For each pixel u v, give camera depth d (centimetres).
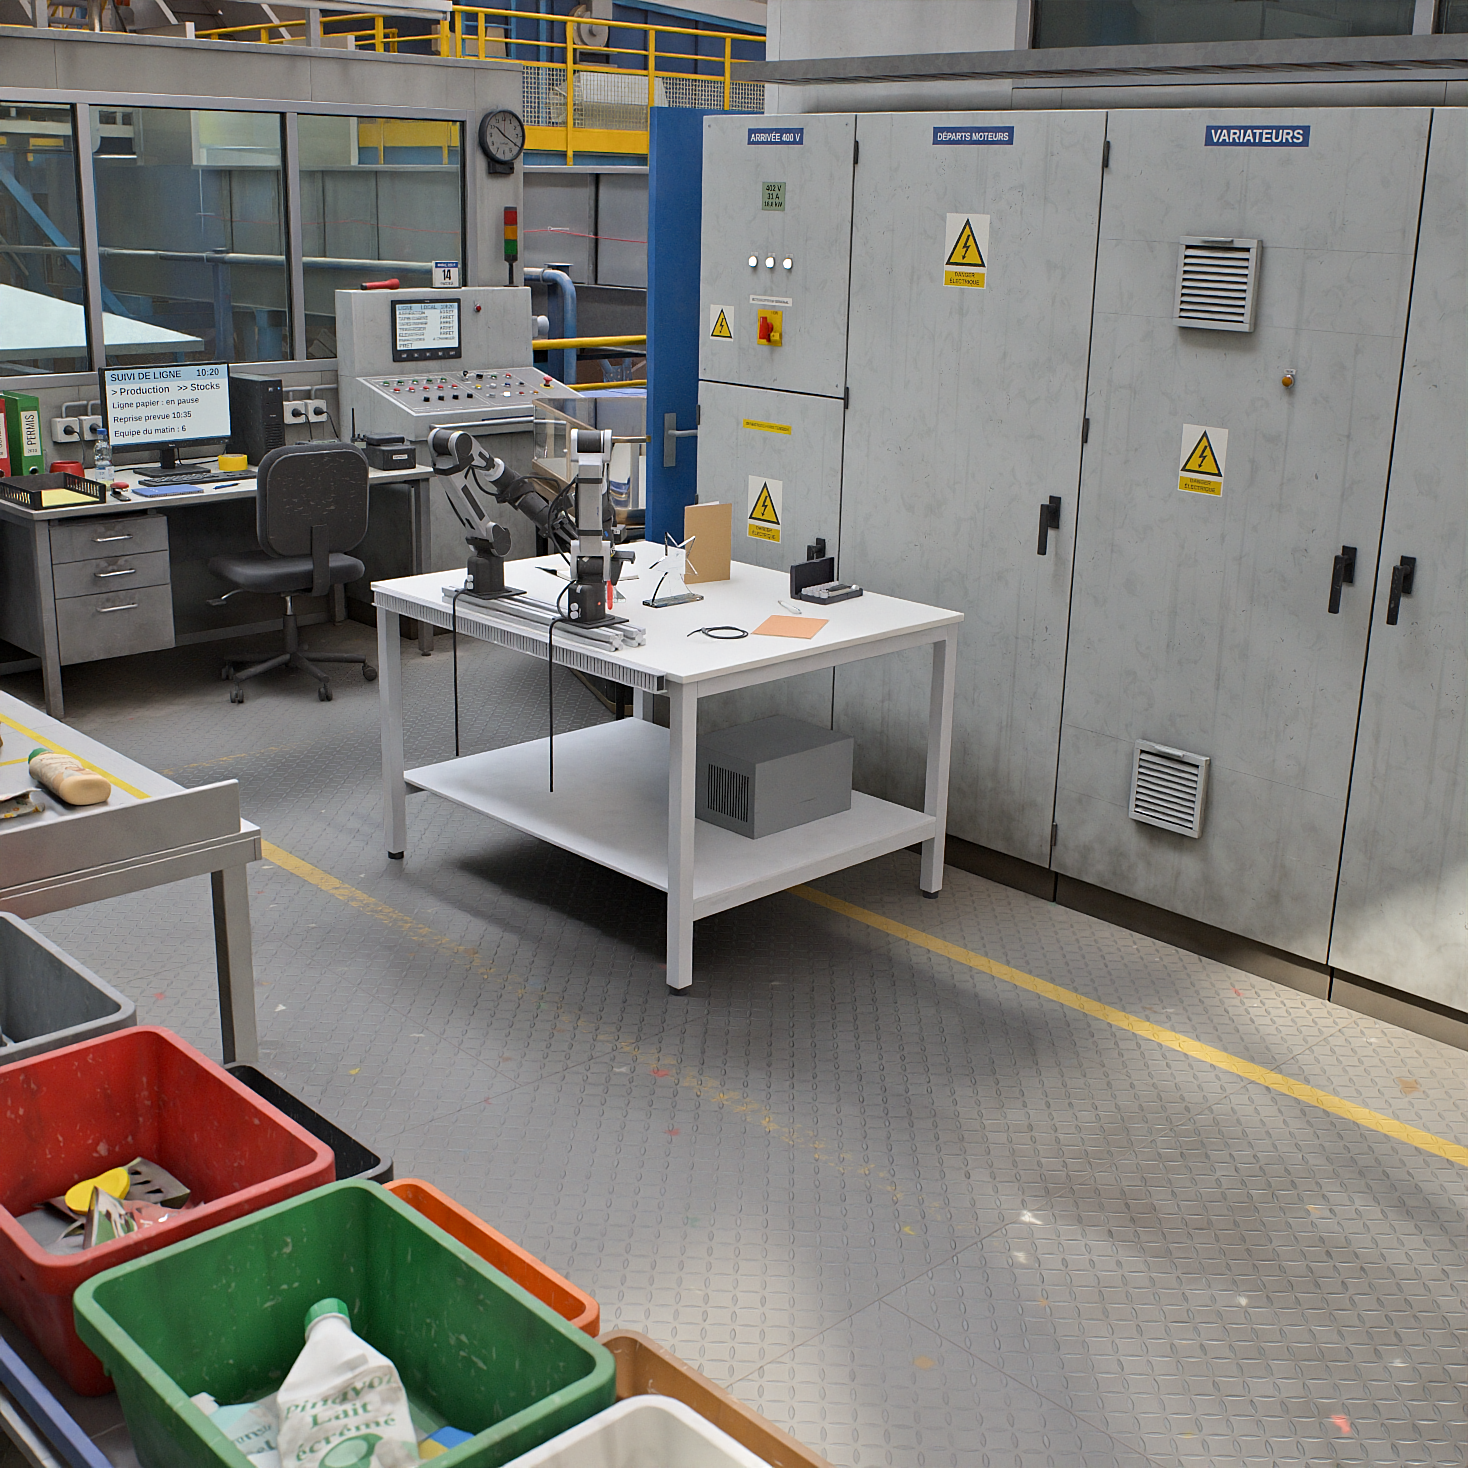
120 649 616.8
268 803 535.9
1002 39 480.4
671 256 560.3
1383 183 370.4
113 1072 194.6
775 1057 386.7
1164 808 437.7
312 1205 164.6
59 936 438.0
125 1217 174.8
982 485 462.8
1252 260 393.1
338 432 742.0
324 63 699.5
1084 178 423.3
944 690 458.8
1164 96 448.2
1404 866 395.6
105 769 285.7
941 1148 351.2
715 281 520.7
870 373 483.7
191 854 254.9
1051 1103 369.7
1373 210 373.1
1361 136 371.9
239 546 713.3
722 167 510.0
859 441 491.2
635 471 594.4
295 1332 164.8
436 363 750.6
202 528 700.4
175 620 710.4
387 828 492.7
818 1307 299.8
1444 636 379.1
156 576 619.9
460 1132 352.6
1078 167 423.9
